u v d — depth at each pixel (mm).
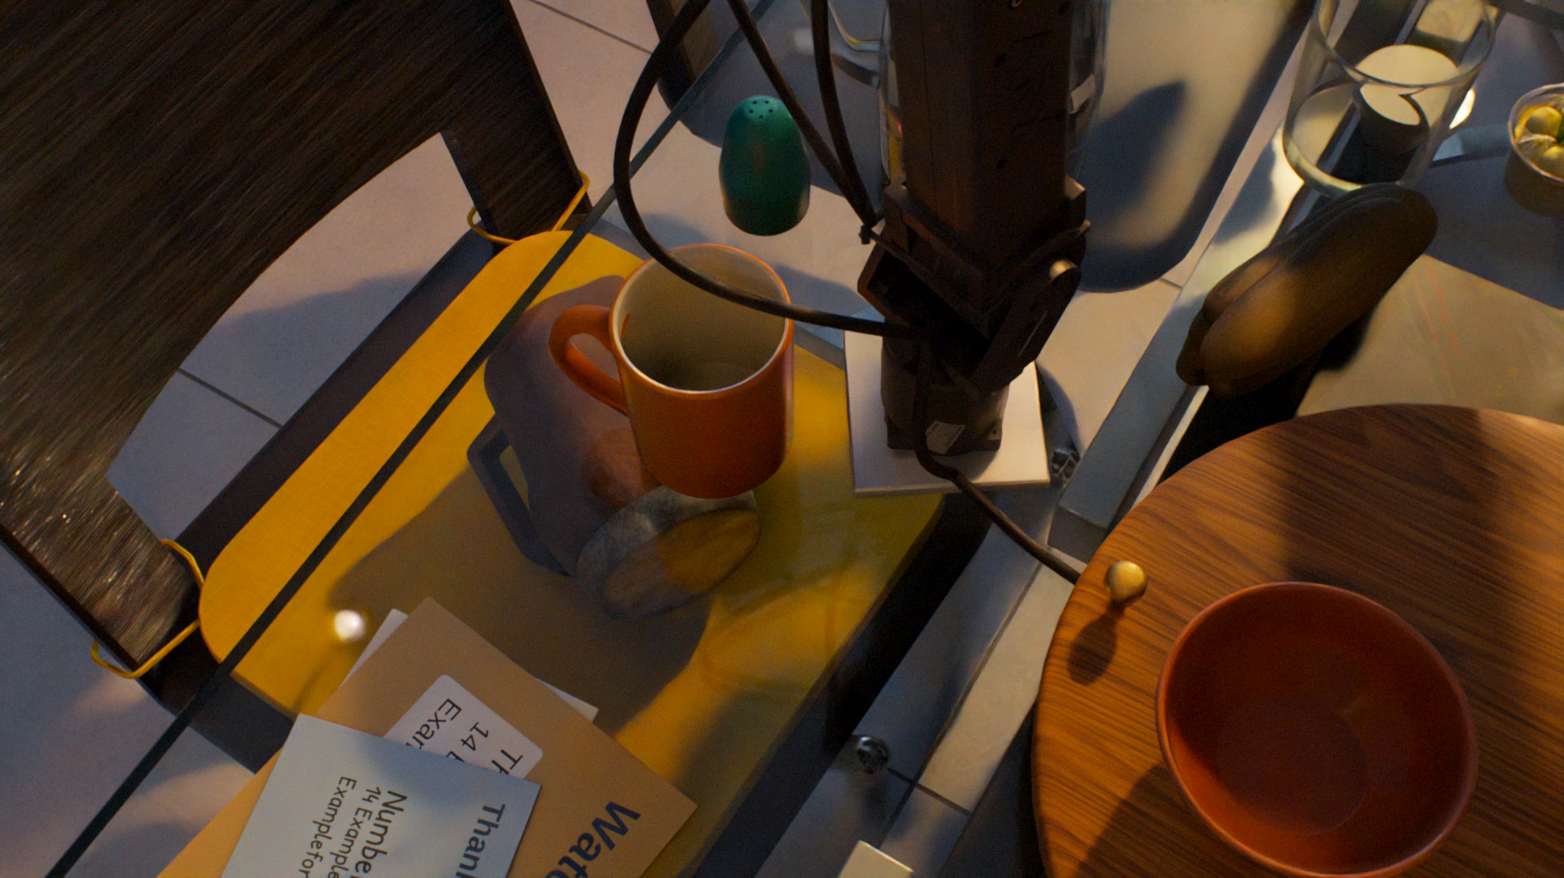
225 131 1038
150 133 997
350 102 1097
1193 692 696
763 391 747
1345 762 691
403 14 1089
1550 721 706
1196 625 681
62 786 1548
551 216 1259
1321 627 699
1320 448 775
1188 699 694
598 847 728
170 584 1095
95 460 1020
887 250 739
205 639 1078
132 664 1069
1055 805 695
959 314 779
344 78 1085
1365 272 815
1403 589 738
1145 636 731
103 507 1031
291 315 1805
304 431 1181
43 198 949
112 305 1008
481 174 1198
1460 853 679
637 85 604
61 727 1577
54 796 1544
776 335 794
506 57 1155
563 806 737
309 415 1187
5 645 1622
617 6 2016
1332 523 755
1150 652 727
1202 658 696
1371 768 689
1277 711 703
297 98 1067
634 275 766
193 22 992
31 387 966
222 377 1768
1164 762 702
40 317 964
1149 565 748
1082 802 695
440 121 1152
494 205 1221
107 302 1005
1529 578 738
